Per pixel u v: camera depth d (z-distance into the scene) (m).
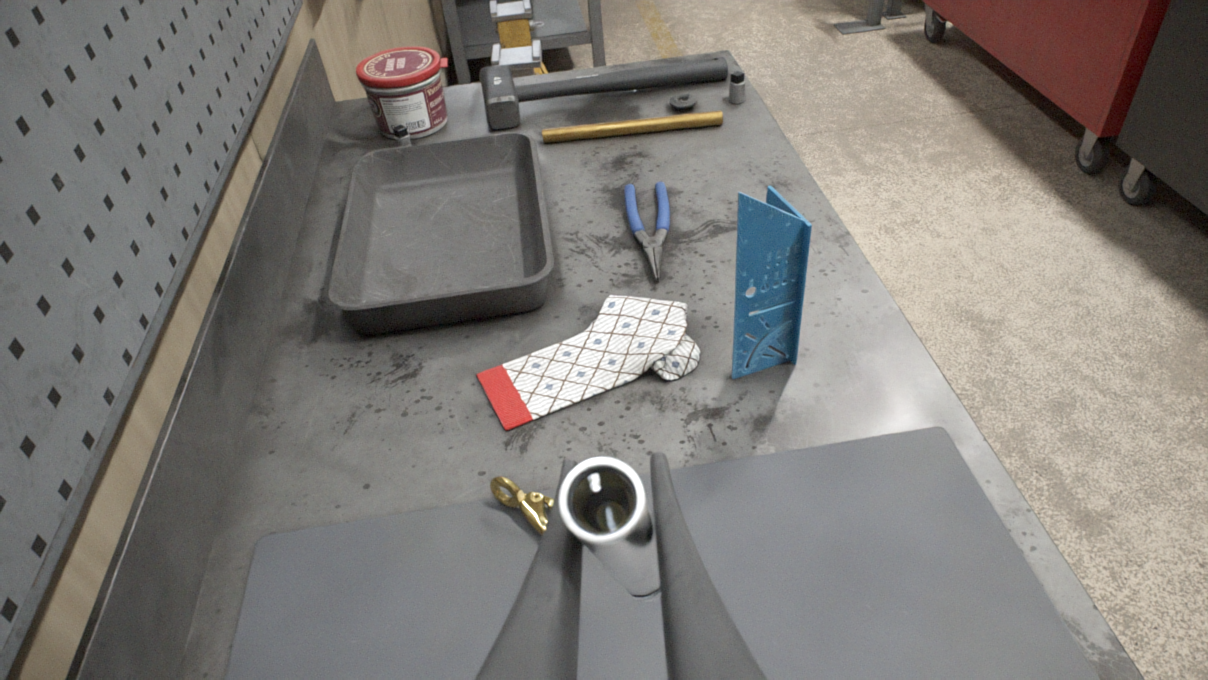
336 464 0.691
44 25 0.503
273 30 0.968
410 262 0.905
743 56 3.456
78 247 0.503
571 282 0.860
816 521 0.608
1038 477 1.709
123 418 0.594
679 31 3.720
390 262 0.908
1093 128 2.434
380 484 0.671
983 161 2.675
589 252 0.899
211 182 0.720
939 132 2.842
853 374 0.727
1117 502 1.648
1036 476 1.711
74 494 0.463
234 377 0.724
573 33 3.291
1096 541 1.584
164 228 0.619
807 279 0.835
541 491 0.649
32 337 0.447
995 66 3.204
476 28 3.414
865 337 0.762
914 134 2.844
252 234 0.821
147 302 0.577
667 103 1.165
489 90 1.130
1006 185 2.557
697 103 1.158
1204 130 2.055
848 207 2.529
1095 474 1.704
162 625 0.547
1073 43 2.465
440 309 0.800
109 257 0.536
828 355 0.747
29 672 0.460
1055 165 2.624
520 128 1.139
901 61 3.303
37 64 0.489
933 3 3.256
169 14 0.686
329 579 0.601
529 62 1.927
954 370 1.963
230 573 0.616
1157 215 2.378
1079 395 1.873
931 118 2.922
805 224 0.643
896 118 2.942
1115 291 2.137
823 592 0.564
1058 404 1.857
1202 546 1.560
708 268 0.861
